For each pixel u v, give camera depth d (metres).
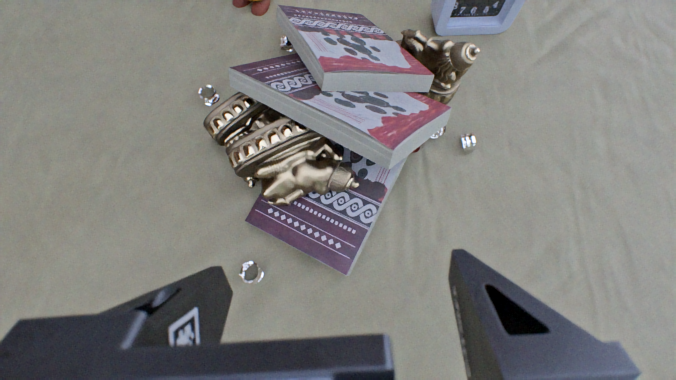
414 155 0.431
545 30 0.516
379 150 0.278
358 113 0.303
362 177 0.370
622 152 0.435
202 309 0.107
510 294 0.102
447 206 0.405
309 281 0.371
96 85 0.470
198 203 0.404
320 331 0.351
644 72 0.486
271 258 0.380
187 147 0.433
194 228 0.392
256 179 0.399
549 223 0.398
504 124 0.450
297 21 0.412
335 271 0.375
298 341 0.069
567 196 0.411
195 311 0.102
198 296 0.105
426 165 0.426
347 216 0.359
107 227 0.392
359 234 0.350
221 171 0.421
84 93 0.464
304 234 0.361
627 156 0.433
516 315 0.102
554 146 0.438
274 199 0.364
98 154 0.428
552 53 0.499
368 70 0.339
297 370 0.064
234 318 0.355
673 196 0.413
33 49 0.494
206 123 0.392
